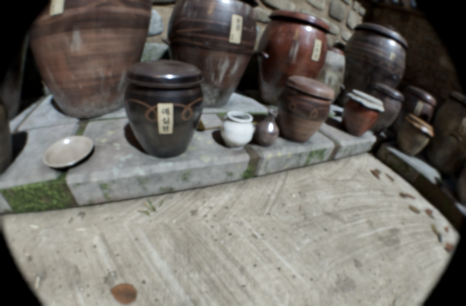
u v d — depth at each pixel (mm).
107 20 412
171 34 667
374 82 1231
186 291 332
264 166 654
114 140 530
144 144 458
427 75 1121
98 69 504
